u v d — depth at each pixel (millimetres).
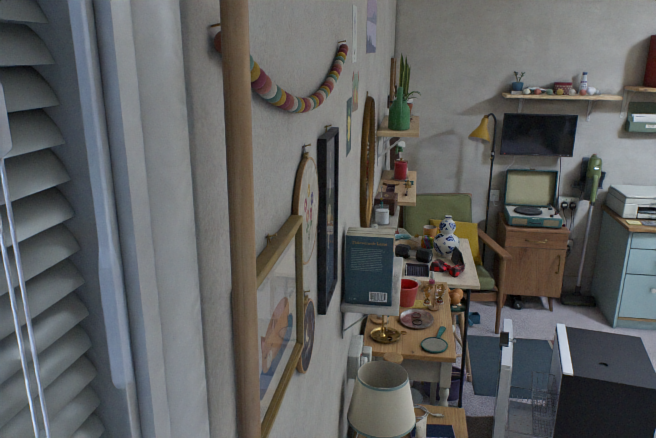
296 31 798
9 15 263
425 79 4027
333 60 1158
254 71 534
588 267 4247
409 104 2858
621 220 3679
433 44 3949
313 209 952
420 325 2216
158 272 368
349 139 1505
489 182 4004
